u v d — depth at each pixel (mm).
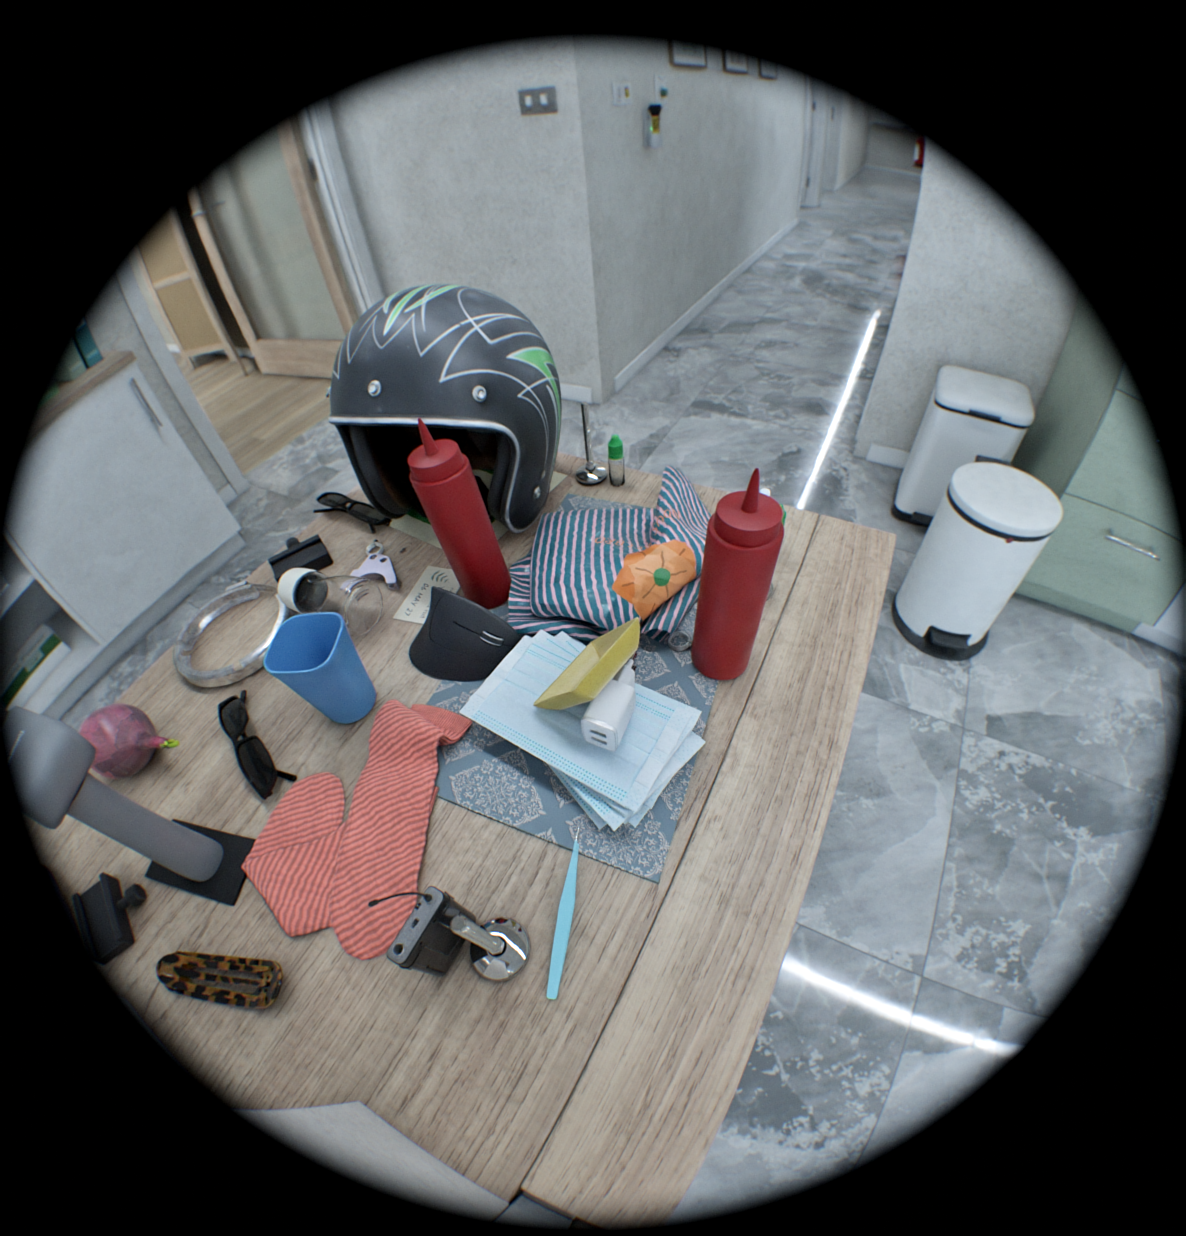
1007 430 1317
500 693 452
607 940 354
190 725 498
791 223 4224
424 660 512
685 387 2376
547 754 413
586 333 2109
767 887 367
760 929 349
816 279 3311
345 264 2269
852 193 5572
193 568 1746
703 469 1948
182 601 1736
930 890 982
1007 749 1151
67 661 1439
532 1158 272
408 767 445
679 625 526
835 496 1789
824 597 536
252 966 342
